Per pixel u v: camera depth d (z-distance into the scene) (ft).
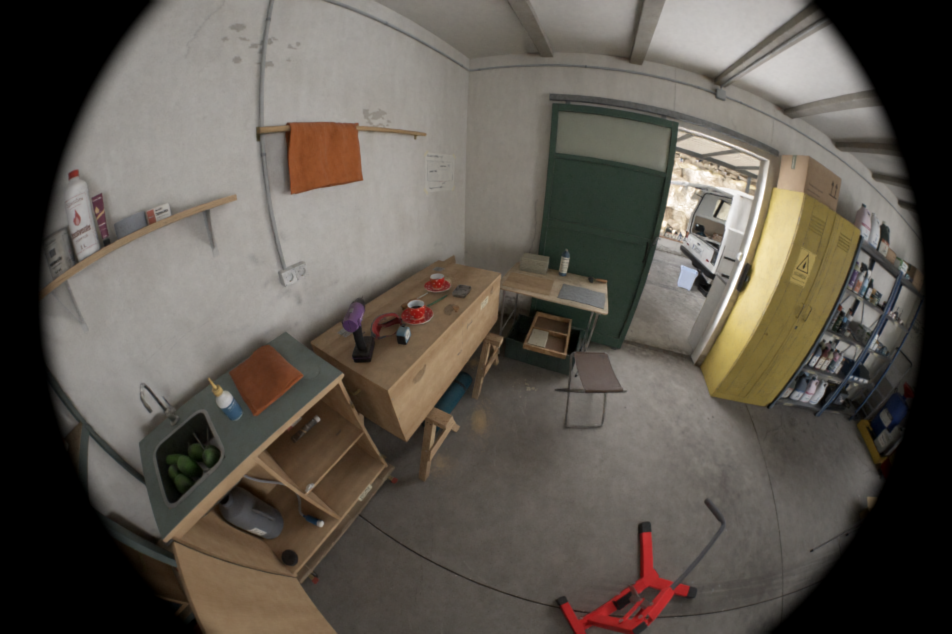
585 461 4.143
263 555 1.347
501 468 4.105
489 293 5.030
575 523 3.043
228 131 1.563
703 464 3.486
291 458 2.300
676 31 2.058
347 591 1.738
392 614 1.574
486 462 4.216
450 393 5.274
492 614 1.730
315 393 2.080
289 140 2.291
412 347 3.219
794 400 3.683
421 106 4.456
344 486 2.987
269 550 1.583
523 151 6.075
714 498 2.711
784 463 2.519
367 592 1.816
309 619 0.843
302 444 2.527
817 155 2.016
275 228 2.584
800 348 3.196
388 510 3.180
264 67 1.507
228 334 2.218
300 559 1.709
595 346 7.401
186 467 0.931
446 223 6.821
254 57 1.340
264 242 2.532
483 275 5.301
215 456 1.184
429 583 2.143
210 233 1.775
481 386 5.694
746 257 4.439
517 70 5.001
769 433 3.468
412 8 2.634
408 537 2.804
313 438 2.652
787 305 3.209
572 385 6.016
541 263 6.325
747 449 3.374
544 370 6.510
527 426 4.974
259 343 2.694
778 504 1.776
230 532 1.183
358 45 2.523
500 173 6.624
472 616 1.696
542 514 3.259
